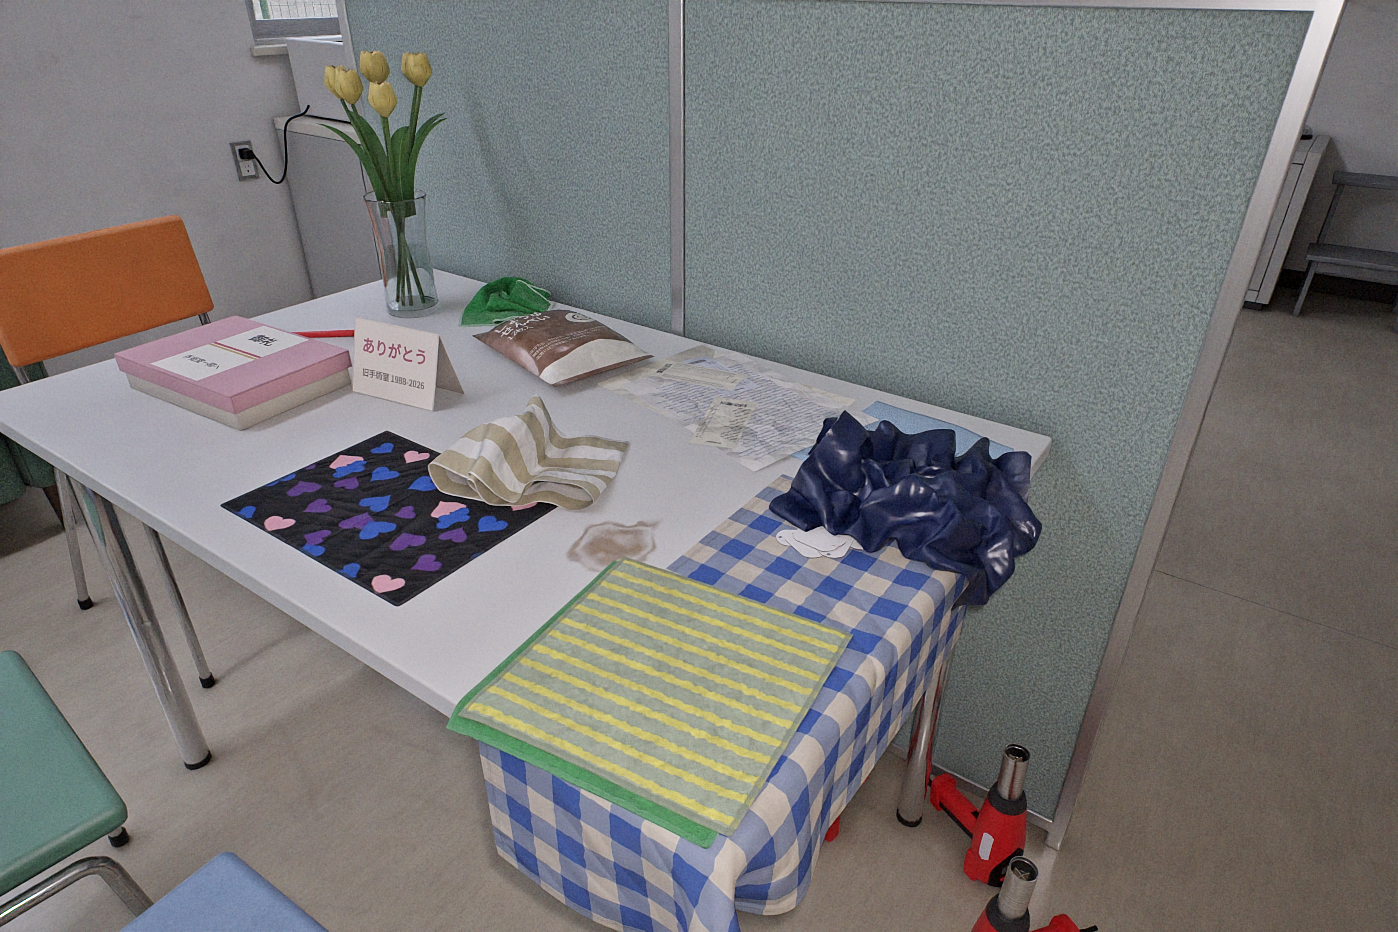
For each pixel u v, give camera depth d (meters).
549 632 0.766
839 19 1.059
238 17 2.798
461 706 0.693
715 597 0.809
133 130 2.651
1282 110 0.849
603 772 0.628
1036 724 1.315
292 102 3.014
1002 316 1.091
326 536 0.896
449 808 1.444
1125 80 0.915
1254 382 2.964
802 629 0.771
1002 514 0.888
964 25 0.982
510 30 1.356
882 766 1.528
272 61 2.921
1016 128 0.994
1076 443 1.103
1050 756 1.325
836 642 0.757
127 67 2.592
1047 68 0.952
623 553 0.876
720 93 1.191
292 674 1.710
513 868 1.350
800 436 1.089
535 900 1.304
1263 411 2.771
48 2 2.402
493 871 1.345
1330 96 3.506
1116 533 1.121
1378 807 1.471
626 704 0.691
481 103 1.453
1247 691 1.699
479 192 1.543
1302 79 0.831
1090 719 1.252
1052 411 1.103
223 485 0.982
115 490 0.972
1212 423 2.694
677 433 1.102
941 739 1.438
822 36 1.079
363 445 1.064
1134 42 0.898
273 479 0.994
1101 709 1.235
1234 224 0.911
